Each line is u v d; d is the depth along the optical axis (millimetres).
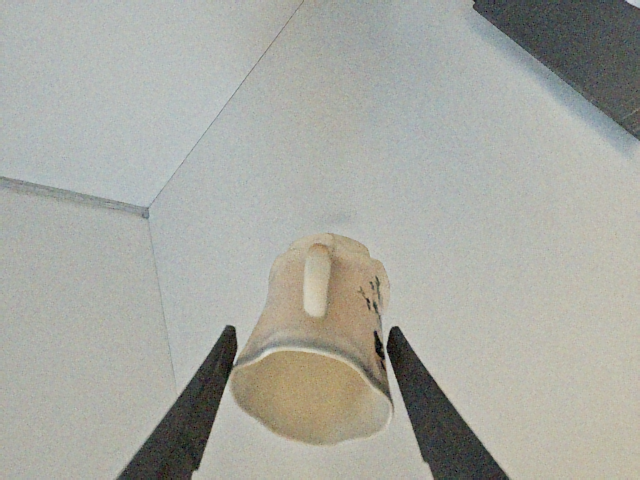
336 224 458
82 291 647
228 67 626
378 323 118
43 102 541
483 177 337
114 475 522
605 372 258
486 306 320
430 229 367
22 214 637
